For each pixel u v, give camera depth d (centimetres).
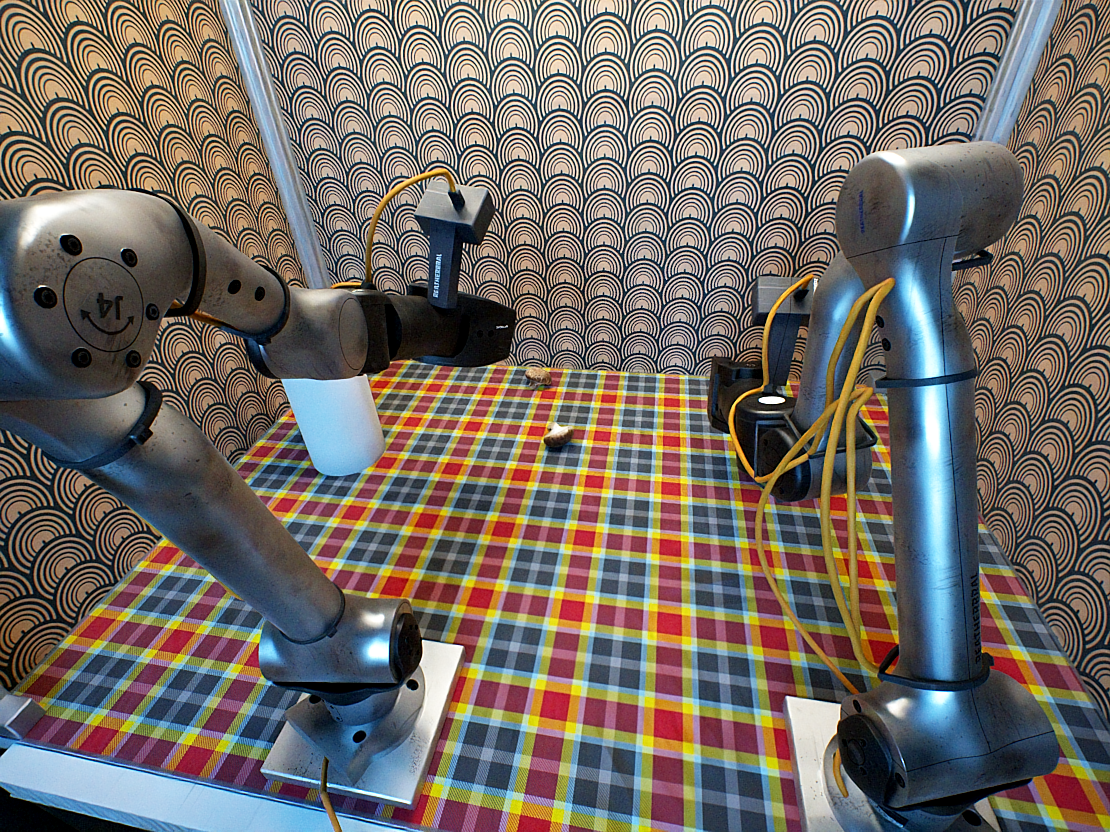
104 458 22.8
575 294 94.8
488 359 65.0
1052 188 60.5
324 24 78.5
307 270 98.9
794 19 68.3
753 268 86.6
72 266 18.1
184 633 61.4
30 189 55.6
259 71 81.3
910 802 34.6
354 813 46.3
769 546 66.8
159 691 56.0
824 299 41.1
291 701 54.4
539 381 95.9
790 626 58.1
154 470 24.6
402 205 91.7
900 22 66.6
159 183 69.7
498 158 84.5
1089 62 56.3
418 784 46.4
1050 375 58.8
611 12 71.4
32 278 16.9
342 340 39.5
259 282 31.9
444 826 45.2
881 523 68.8
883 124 72.7
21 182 54.8
